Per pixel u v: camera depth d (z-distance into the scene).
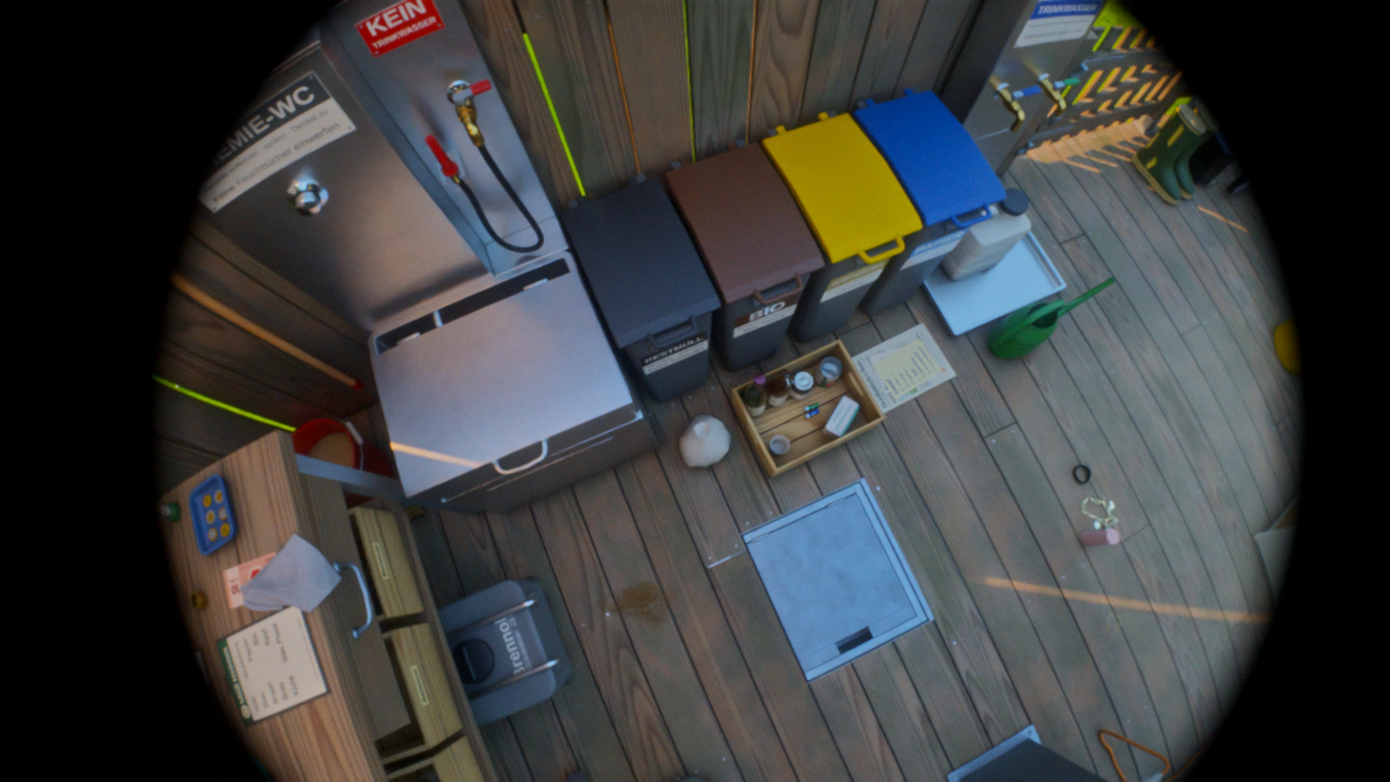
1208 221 1.973
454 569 1.588
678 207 1.279
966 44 1.255
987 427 1.722
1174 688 1.505
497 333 1.175
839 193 1.205
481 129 0.939
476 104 0.884
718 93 1.149
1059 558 1.617
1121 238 1.927
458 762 1.022
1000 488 1.672
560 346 1.168
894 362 1.768
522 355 1.162
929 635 1.557
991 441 1.711
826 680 1.523
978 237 1.614
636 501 1.648
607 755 1.462
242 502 0.763
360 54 0.689
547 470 1.374
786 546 1.624
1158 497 1.668
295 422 1.581
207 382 1.188
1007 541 1.629
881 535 1.635
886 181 1.217
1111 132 2.073
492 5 0.750
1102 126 1.993
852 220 1.193
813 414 1.703
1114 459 1.700
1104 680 1.519
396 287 1.090
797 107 1.296
